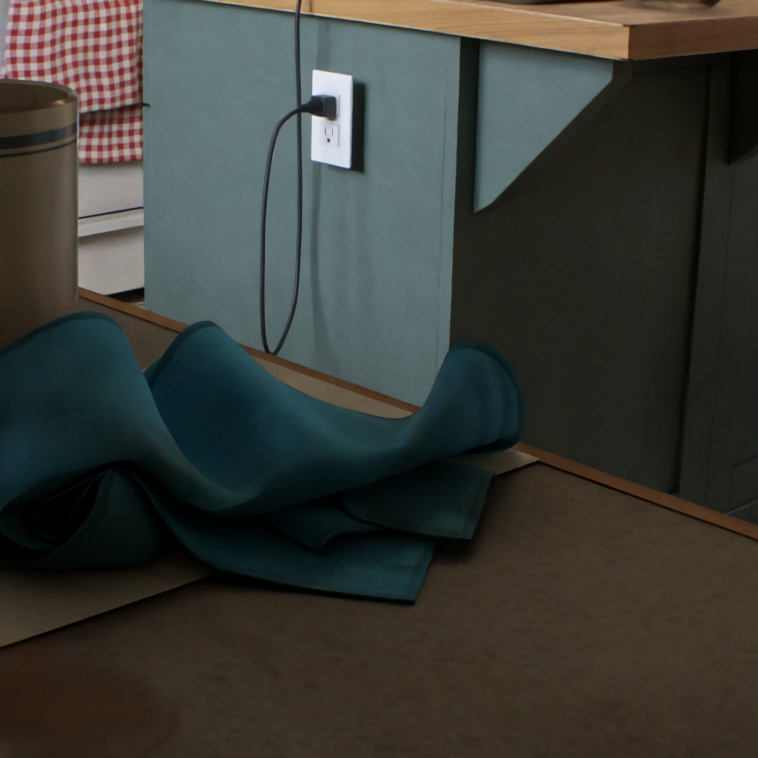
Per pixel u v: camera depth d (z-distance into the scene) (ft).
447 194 6.688
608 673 1.350
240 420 1.632
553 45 6.063
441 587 1.499
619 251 7.540
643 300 7.757
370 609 1.454
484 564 1.547
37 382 1.572
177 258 8.033
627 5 6.483
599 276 7.481
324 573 1.511
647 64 7.323
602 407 7.732
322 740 1.242
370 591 1.478
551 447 7.536
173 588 1.482
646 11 6.296
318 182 7.217
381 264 7.041
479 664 1.362
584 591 1.496
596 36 5.914
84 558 1.467
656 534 1.620
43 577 1.484
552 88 6.331
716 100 7.750
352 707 1.291
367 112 6.919
